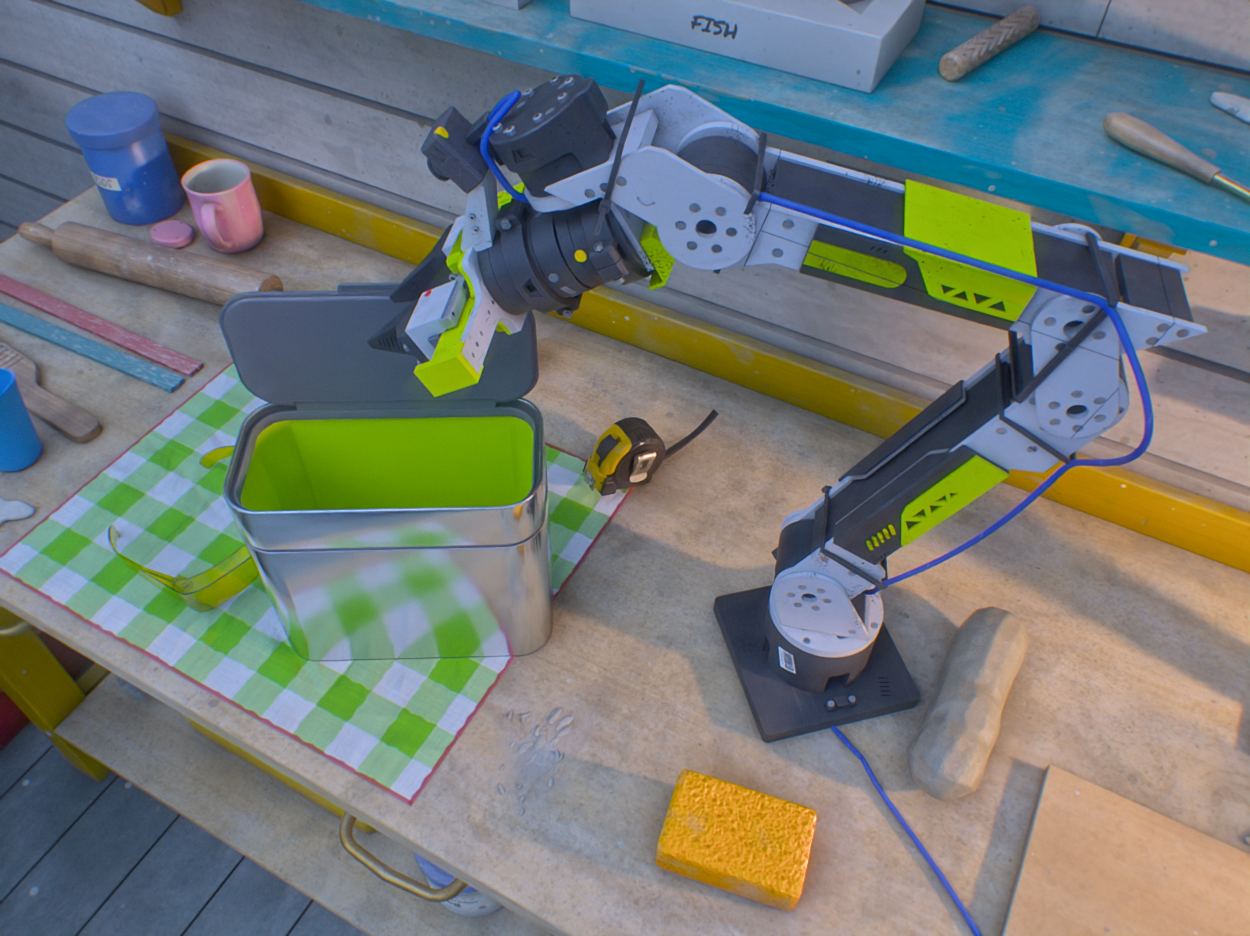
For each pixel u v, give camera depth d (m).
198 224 1.251
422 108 1.107
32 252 1.278
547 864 0.769
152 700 1.607
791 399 1.099
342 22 1.080
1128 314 0.533
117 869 1.625
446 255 0.660
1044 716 0.856
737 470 1.040
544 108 0.538
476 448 0.847
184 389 1.113
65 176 1.579
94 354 1.141
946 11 0.774
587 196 0.542
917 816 0.796
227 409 1.092
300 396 0.789
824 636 0.810
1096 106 0.675
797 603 0.783
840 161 0.900
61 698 1.563
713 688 0.871
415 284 0.682
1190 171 0.611
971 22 0.758
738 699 0.864
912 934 0.737
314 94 1.177
